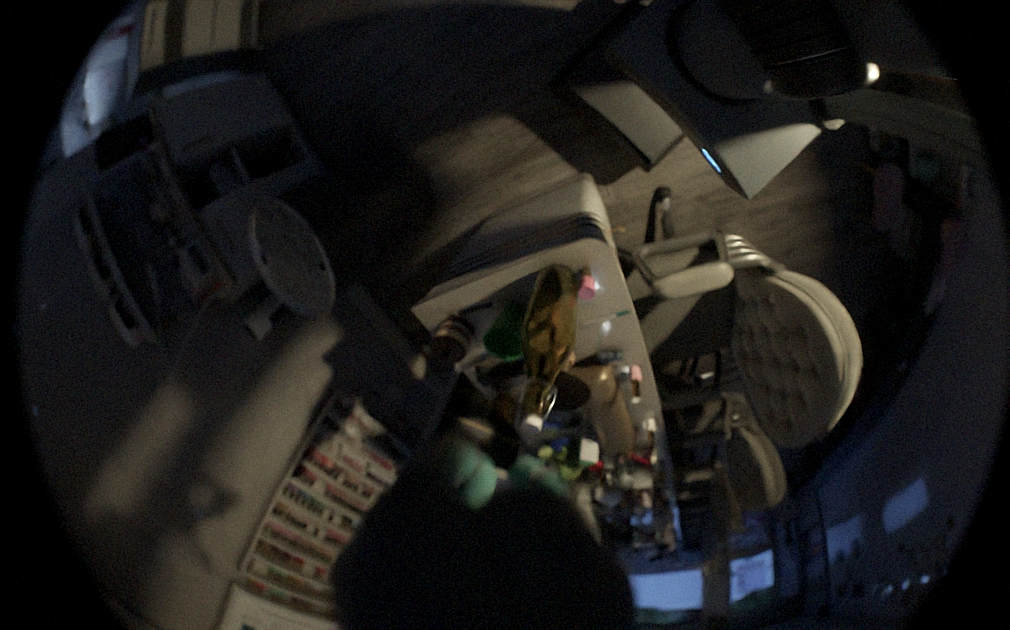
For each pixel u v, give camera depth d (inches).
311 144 45.74
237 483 28.89
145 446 14.84
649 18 7.71
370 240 35.29
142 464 12.99
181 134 17.06
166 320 24.11
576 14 25.75
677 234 45.17
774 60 3.73
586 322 23.53
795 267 40.66
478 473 5.76
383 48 32.21
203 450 25.37
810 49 2.29
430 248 58.21
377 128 42.82
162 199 19.20
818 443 70.34
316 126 42.95
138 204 17.06
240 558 21.70
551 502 2.41
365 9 26.31
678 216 43.12
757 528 110.28
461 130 41.67
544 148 41.47
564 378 20.70
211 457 26.31
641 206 43.90
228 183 29.48
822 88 2.93
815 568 52.24
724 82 7.33
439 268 61.05
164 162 15.66
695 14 5.35
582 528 2.16
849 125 18.64
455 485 54.24
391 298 69.99
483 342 21.70
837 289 38.86
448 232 55.01
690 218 42.67
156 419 18.59
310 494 39.26
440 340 24.32
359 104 39.72
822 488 72.88
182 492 18.26
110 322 12.58
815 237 35.26
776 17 2.33
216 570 15.99
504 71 34.09
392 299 70.14
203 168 25.05
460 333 24.92
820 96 3.22
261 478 33.62
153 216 19.00
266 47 28.38
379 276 66.12
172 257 25.62
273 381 42.77
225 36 16.40
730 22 4.50
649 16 7.63
